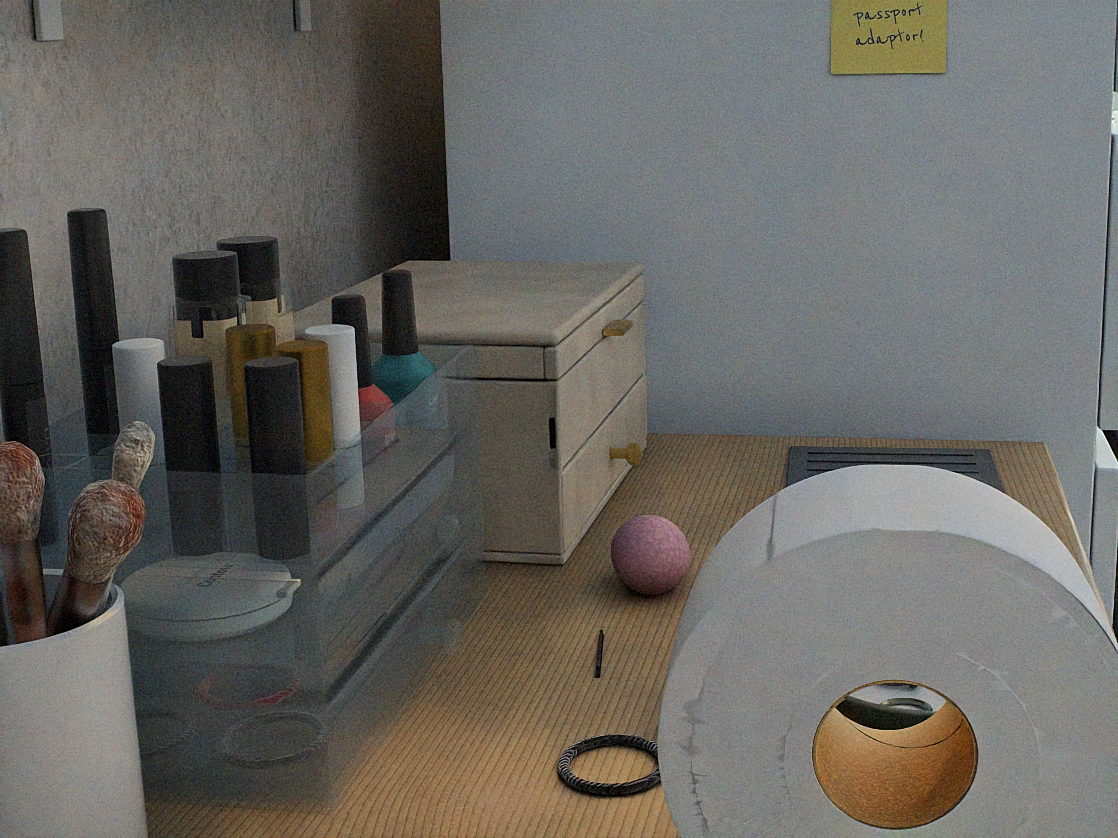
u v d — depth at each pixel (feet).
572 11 3.651
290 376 1.864
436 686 2.324
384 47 4.073
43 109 2.425
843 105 3.585
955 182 3.578
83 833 1.731
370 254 4.002
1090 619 1.483
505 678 2.346
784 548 1.525
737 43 3.597
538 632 2.520
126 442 1.716
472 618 2.587
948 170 3.574
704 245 3.721
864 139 3.594
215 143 3.059
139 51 2.735
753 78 3.609
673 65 3.636
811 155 3.625
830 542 1.504
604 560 2.848
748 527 1.676
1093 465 3.668
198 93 2.976
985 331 3.643
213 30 3.035
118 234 2.678
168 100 2.852
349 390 2.075
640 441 3.500
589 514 3.009
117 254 2.676
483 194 3.793
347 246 3.829
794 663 1.540
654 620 2.557
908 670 1.522
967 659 1.511
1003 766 1.531
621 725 2.178
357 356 2.290
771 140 3.634
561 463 2.783
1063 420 3.657
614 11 3.632
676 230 3.725
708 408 3.812
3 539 1.626
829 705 1.543
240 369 2.080
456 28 3.711
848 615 1.519
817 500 1.621
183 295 2.337
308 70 3.542
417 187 4.390
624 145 3.701
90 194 2.578
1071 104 3.490
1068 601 1.482
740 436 3.662
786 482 3.270
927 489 1.615
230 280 2.346
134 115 2.723
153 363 2.004
